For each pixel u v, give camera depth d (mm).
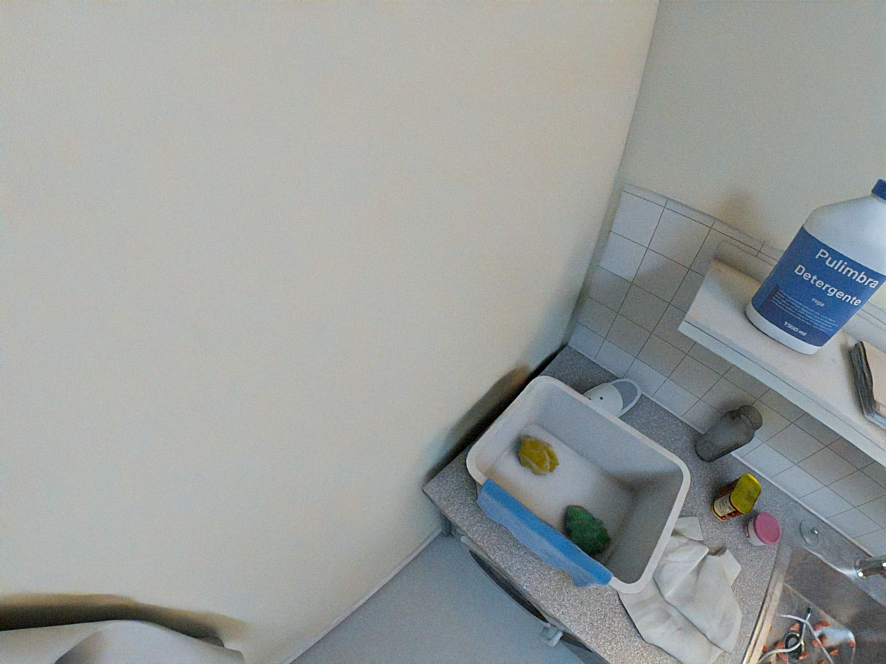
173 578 283
